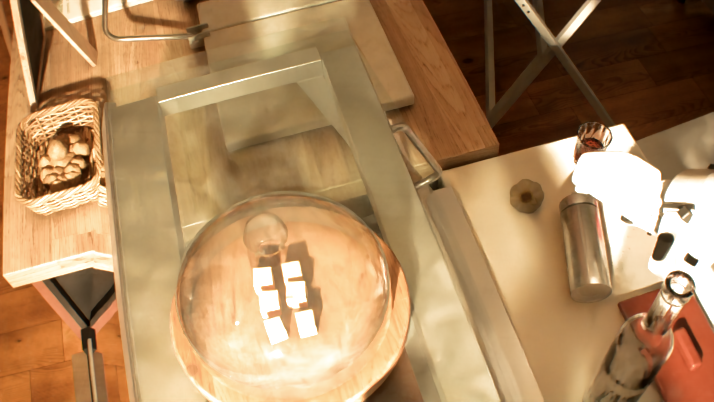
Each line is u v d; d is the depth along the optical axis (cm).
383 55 120.3
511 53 252.2
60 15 121.5
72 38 123.2
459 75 120.6
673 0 264.8
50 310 205.9
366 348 57.8
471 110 116.0
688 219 71.1
